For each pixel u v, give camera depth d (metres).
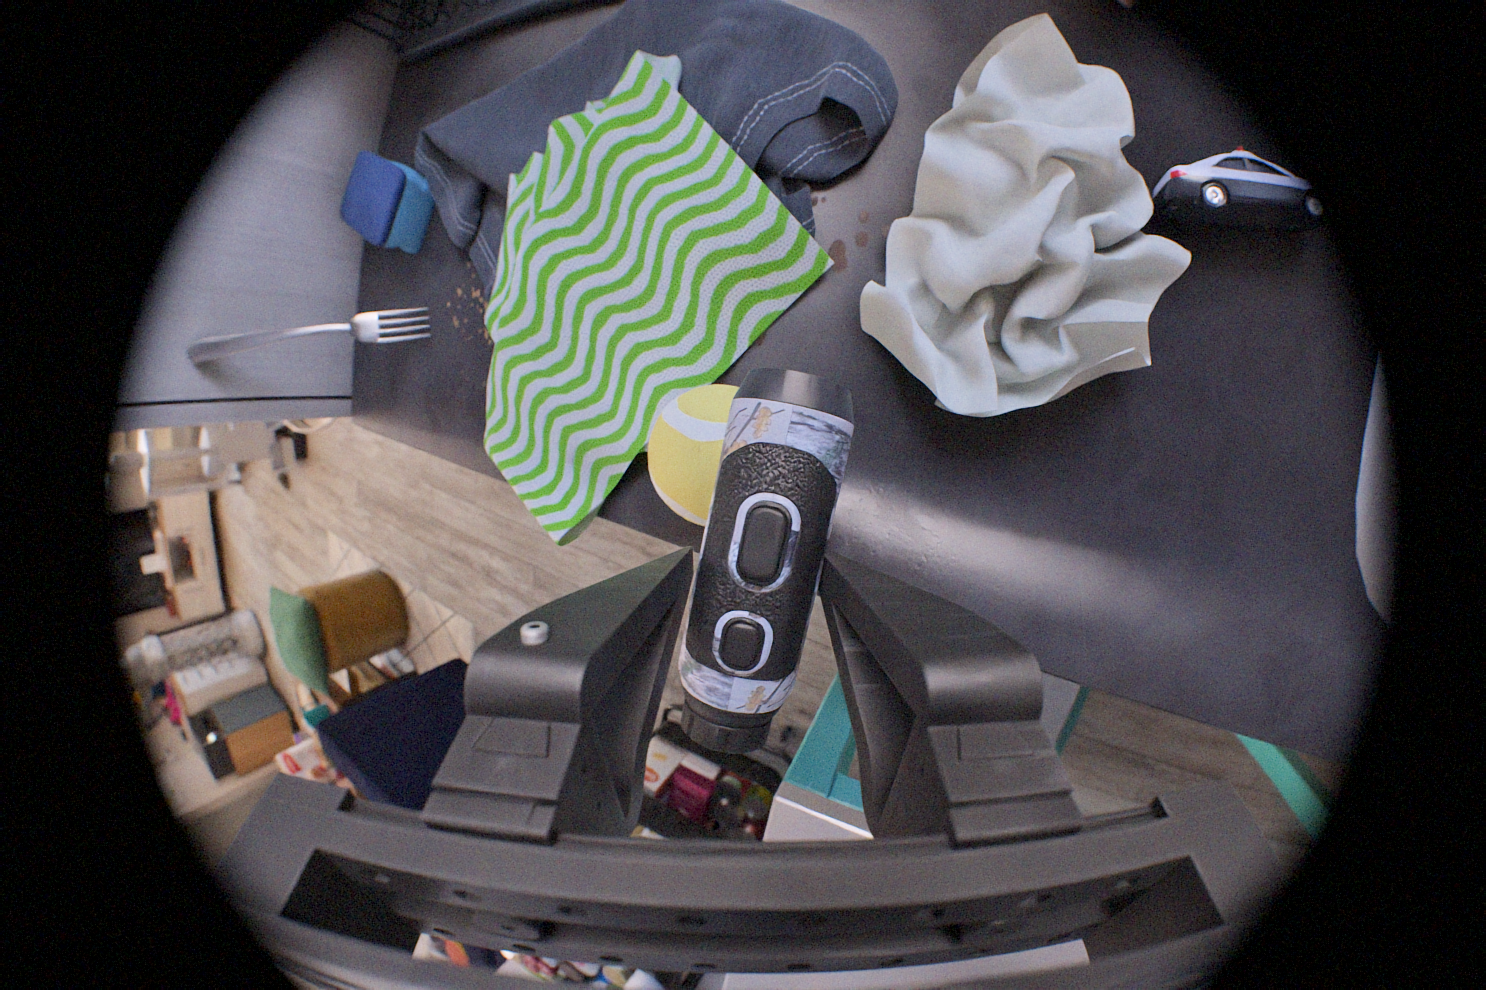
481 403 0.334
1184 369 0.174
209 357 0.274
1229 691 0.185
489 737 0.067
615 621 0.086
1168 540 0.188
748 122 0.209
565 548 1.562
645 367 0.257
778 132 0.207
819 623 1.259
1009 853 0.054
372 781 1.121
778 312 0.236
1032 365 0.182
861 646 0.117
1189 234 0.162
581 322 0.261
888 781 0.096
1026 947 0.066
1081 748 1.047
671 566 0.122
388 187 0.293
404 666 2.146
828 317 0.230
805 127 0.205
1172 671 0.195
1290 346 0.153
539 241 0.242
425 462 1.795
